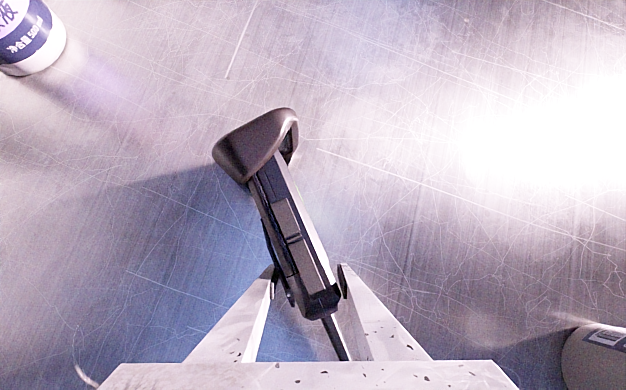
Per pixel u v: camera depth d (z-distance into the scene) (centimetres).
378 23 26.4
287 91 24.7
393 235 22.1
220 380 6.0
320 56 25.5
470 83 25.2
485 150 23.8
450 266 21.7
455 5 27.0
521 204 22.8
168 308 20.7
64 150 23.2
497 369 6.4
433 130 24.1
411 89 24.9
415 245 22.0
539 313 21.0
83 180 22.7
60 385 19.5
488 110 24.6
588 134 24.3
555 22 26.7
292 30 26.1
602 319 21.0
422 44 26.0
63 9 26.2
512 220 22.5
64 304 20.6
